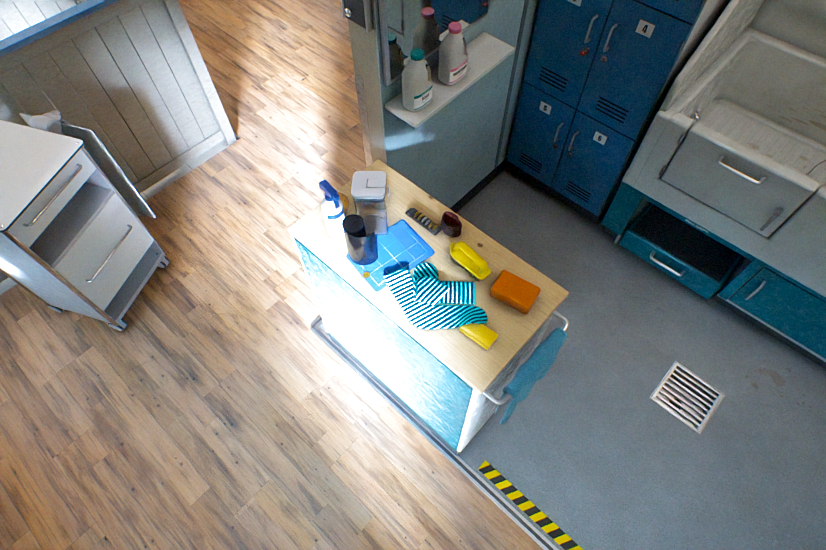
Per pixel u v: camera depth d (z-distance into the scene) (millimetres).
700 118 2522
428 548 2029
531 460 2196
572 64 2232
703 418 2292
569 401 2326
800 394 2338
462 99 2176
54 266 2026
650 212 2666
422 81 1670
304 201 2943
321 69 3548
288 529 2069
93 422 2300
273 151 3149
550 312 1558
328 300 1979
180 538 2058
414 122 1735
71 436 2269
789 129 2456
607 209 2842
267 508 2109
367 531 2062
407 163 2145
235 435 2262
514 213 2884
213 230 2842
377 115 1842
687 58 2043
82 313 2455
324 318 2255
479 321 1515
